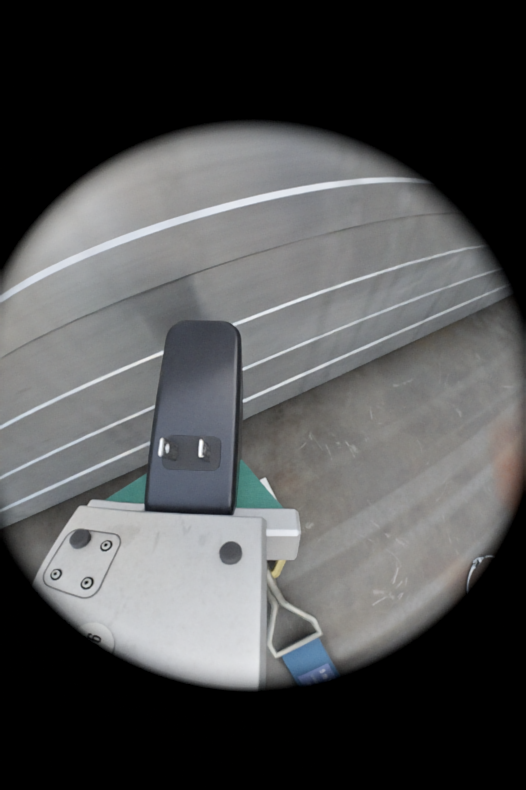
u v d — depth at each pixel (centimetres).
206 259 11.3
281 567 20.2
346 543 22.4
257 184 9.6
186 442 9.4
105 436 19.3
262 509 9.7
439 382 29.8
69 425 16.3
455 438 26.3
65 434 16.9
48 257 8.2
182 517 7.3
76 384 13.9
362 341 26.0
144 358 14.8
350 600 20.1
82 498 25.4
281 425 28.3
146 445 23.2
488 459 24.9
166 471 9.1
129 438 21.2
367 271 17.2
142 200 8.3
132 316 12.2
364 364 31.6
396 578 20.6
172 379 10.2
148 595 5.3
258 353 19.6
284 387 26.1
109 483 26.1
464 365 30.8
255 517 7.3
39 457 17.4
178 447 9.4
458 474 24.5
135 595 5.3
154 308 12.4
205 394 10.0
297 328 19.2
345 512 23.7
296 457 26.5
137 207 8.4
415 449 26.1
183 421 9.7
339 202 11.5
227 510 8.8
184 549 6.4
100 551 6.3
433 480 24.4
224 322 11.1
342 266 15.8
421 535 22.1
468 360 31.2
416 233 15.8
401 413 28.2
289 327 18.7
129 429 20.1
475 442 25.9
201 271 11.9
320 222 12.2
